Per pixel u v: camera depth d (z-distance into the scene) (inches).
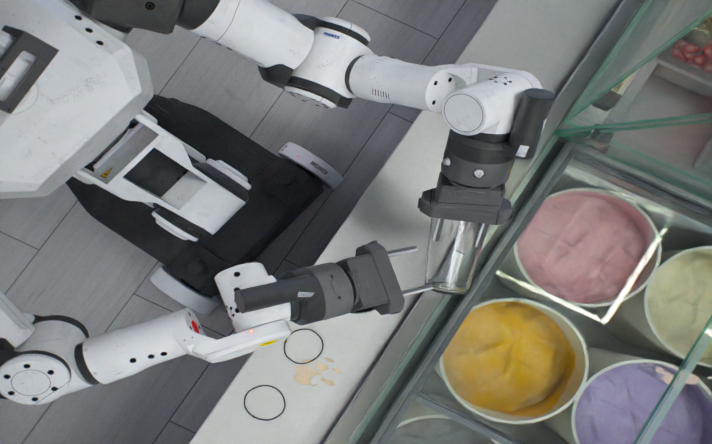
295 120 81.43
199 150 74.06
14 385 31.92
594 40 47.59
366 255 37.79
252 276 34.65
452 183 35.71
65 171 33.92
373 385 43.31
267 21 34.93
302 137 81.16
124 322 78.14
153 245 72.65
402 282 45.28
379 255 37.91
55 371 31.99
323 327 44.85
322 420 44.08
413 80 34.55
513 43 47.53
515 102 32.09
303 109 81.62
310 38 36.71
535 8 47.87
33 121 30.14
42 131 30.40
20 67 26.48
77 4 31.13
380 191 46.09
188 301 71.09
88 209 73.12
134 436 76.51
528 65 47.33
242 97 81.76
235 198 55.68
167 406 76.95
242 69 82.22
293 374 44.44
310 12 83.22
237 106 81.61
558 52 47.46
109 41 31.00
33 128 30.17
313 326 44.86
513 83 32.36
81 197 73.29
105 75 30.84
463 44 82.81
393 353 43.58
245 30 34.44
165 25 32.19
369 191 46.09
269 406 44.17
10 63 25.44
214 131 74.35
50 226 79.54
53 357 32.20
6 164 30.18
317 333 44.80
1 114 26.61
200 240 71.89
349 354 44.63
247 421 44.04
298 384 44.36
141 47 82.48
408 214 45.89
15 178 30.83
